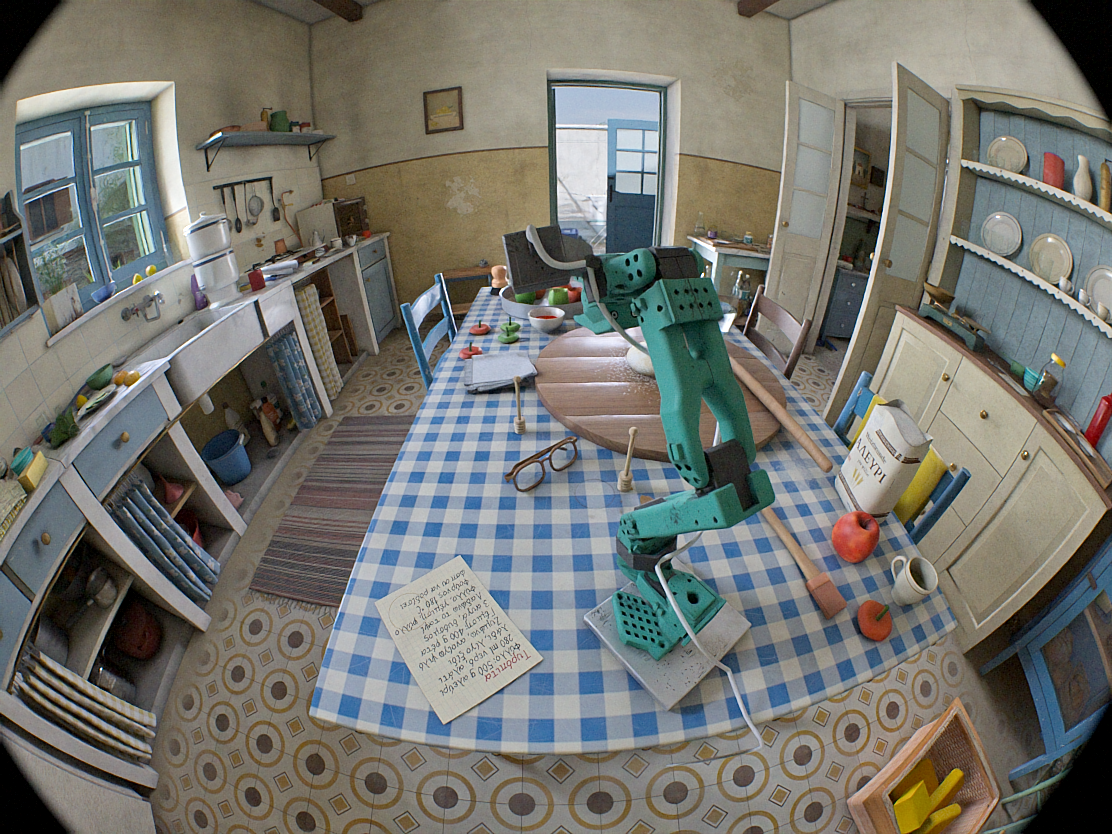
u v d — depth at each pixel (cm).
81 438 47.3
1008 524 54.4
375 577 40.8
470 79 200.7
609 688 30.1
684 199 255.0
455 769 67.0
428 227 270.2
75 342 63.7
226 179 137.8
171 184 105.0
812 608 33.8
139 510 68.9
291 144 188.5
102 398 62.4
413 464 58.0
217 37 79.0
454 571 42.0
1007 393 59.1
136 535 69.0
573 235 566.5
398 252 281.3
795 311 235.4
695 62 185.6
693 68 189.1
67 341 59.3
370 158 232.3
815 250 206.0
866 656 26.6
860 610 30.8
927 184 93.4
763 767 59.1
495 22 172.0
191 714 58.3
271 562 117.3
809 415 65.8
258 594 105.0
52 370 52.6
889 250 116.0
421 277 295.3
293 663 86.2
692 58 183.8
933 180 91.1
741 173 237.1
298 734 66.9
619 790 61.7
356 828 47.0
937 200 95.6
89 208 61.9
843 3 84.8
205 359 102.1
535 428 65.2
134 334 97.4
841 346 275.7
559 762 69.6
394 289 295.7
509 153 237.5
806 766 54.9
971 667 52.6
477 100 211.4
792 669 28.4
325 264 183.6
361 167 235.9
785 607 34.8
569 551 44.4
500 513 49.8
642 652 31.9
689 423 21.0
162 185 103.6
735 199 250.8
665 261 21.3
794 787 50.8
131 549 62.6
